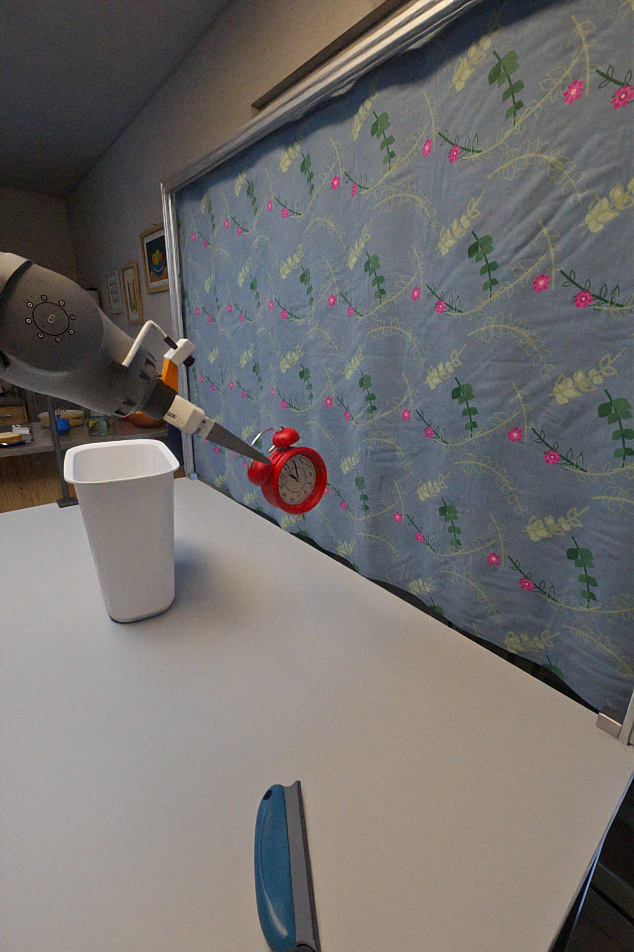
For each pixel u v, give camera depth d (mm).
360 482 981
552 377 642
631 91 511
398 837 488
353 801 525
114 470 979
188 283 1489
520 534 726
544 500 686
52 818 501
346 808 517
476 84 635
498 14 596
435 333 777
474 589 804
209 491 1574
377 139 779
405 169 760
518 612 757
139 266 2422
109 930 407
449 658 765
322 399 1044
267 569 1049
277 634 819
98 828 491
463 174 676
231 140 1066
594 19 526
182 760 572
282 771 560
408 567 950
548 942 404
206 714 642
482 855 472
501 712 655
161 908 424
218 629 830
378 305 848
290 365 1114
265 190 1055
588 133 552
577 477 644
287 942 385
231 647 782
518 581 745
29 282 390
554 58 561
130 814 506
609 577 618
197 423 548
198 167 1202
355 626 846
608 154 540
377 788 541
